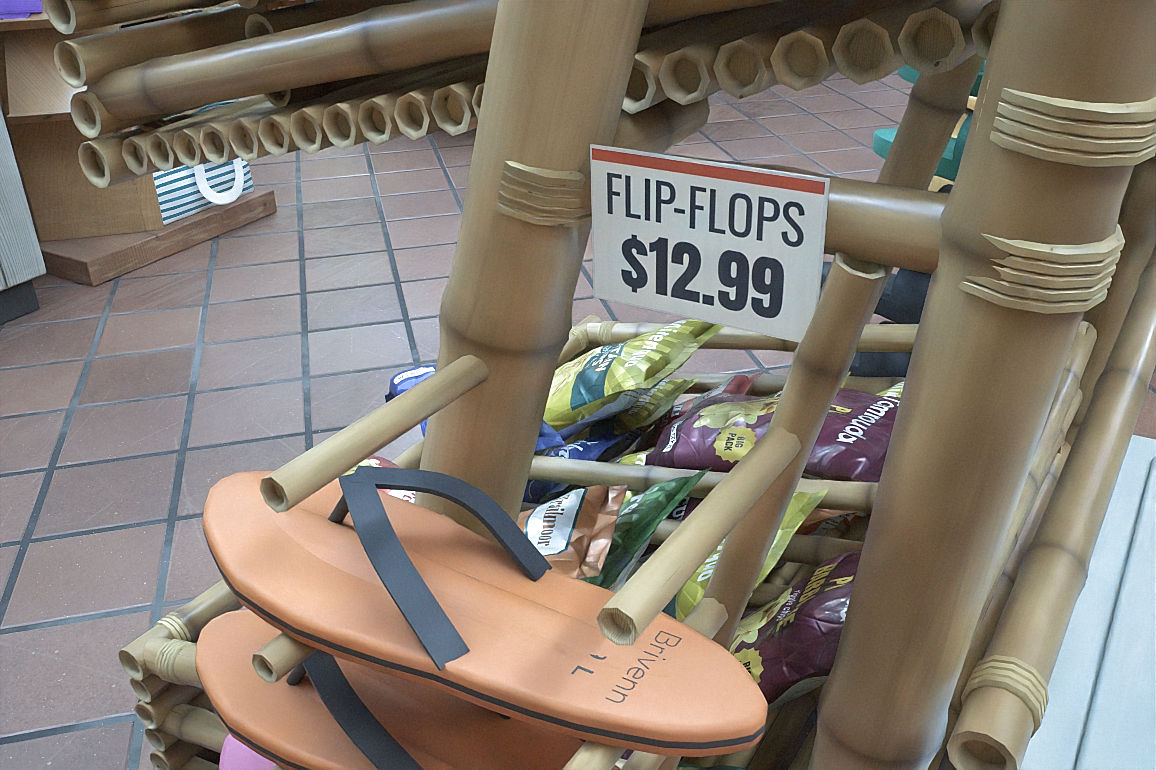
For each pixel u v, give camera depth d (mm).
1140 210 1020
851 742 440
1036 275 323
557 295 445
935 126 1084
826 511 963
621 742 376
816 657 760
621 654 400
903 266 359
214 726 884
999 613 916
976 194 327
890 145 1248
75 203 2493
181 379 2023
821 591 821
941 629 403
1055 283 322
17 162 2445
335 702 467
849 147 3201
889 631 409
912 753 436
